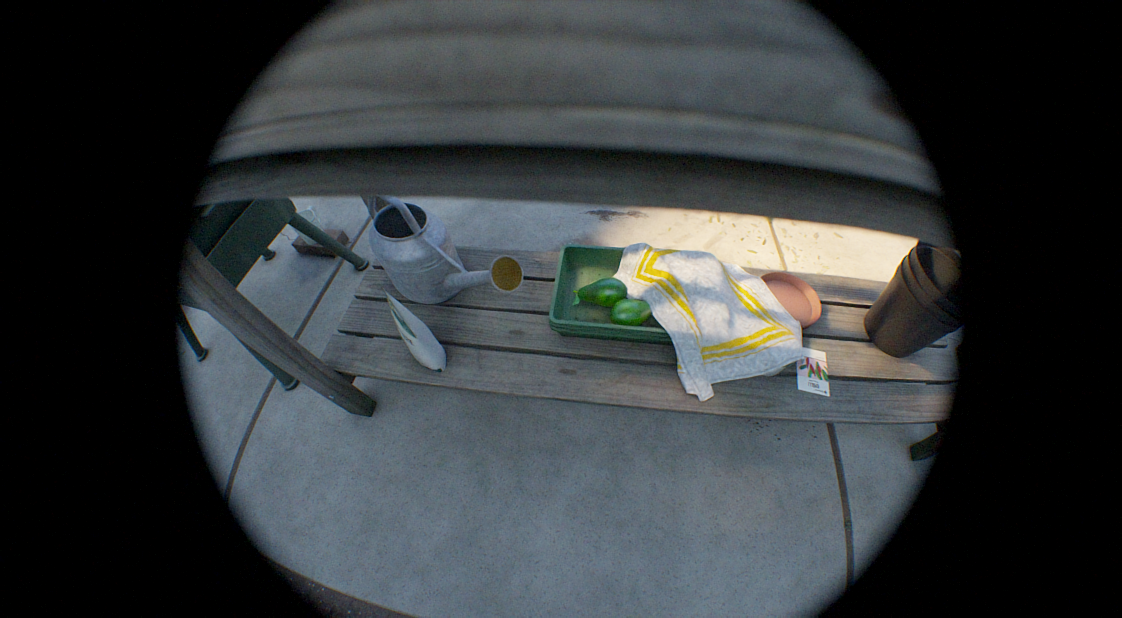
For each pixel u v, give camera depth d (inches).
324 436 34.25
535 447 33.68
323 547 28.06
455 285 30.39
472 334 32.02
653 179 9.08
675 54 5.30
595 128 6.60
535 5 4.91
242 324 20.01
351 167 9.70
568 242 49.91
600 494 31.11
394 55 5.69
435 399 36.68
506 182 9.70
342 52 5.61
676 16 4.82
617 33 5.15
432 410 35.97
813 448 32.59
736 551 27.84
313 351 40.25
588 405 36.01
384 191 10.39
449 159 9.24
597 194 9.70
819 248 48.44
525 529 29.51
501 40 5.41
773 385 28.46
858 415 26.53
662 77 5.65
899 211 8.53
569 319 31.16
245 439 33.86
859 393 27.64
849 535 27.67
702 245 49.06
